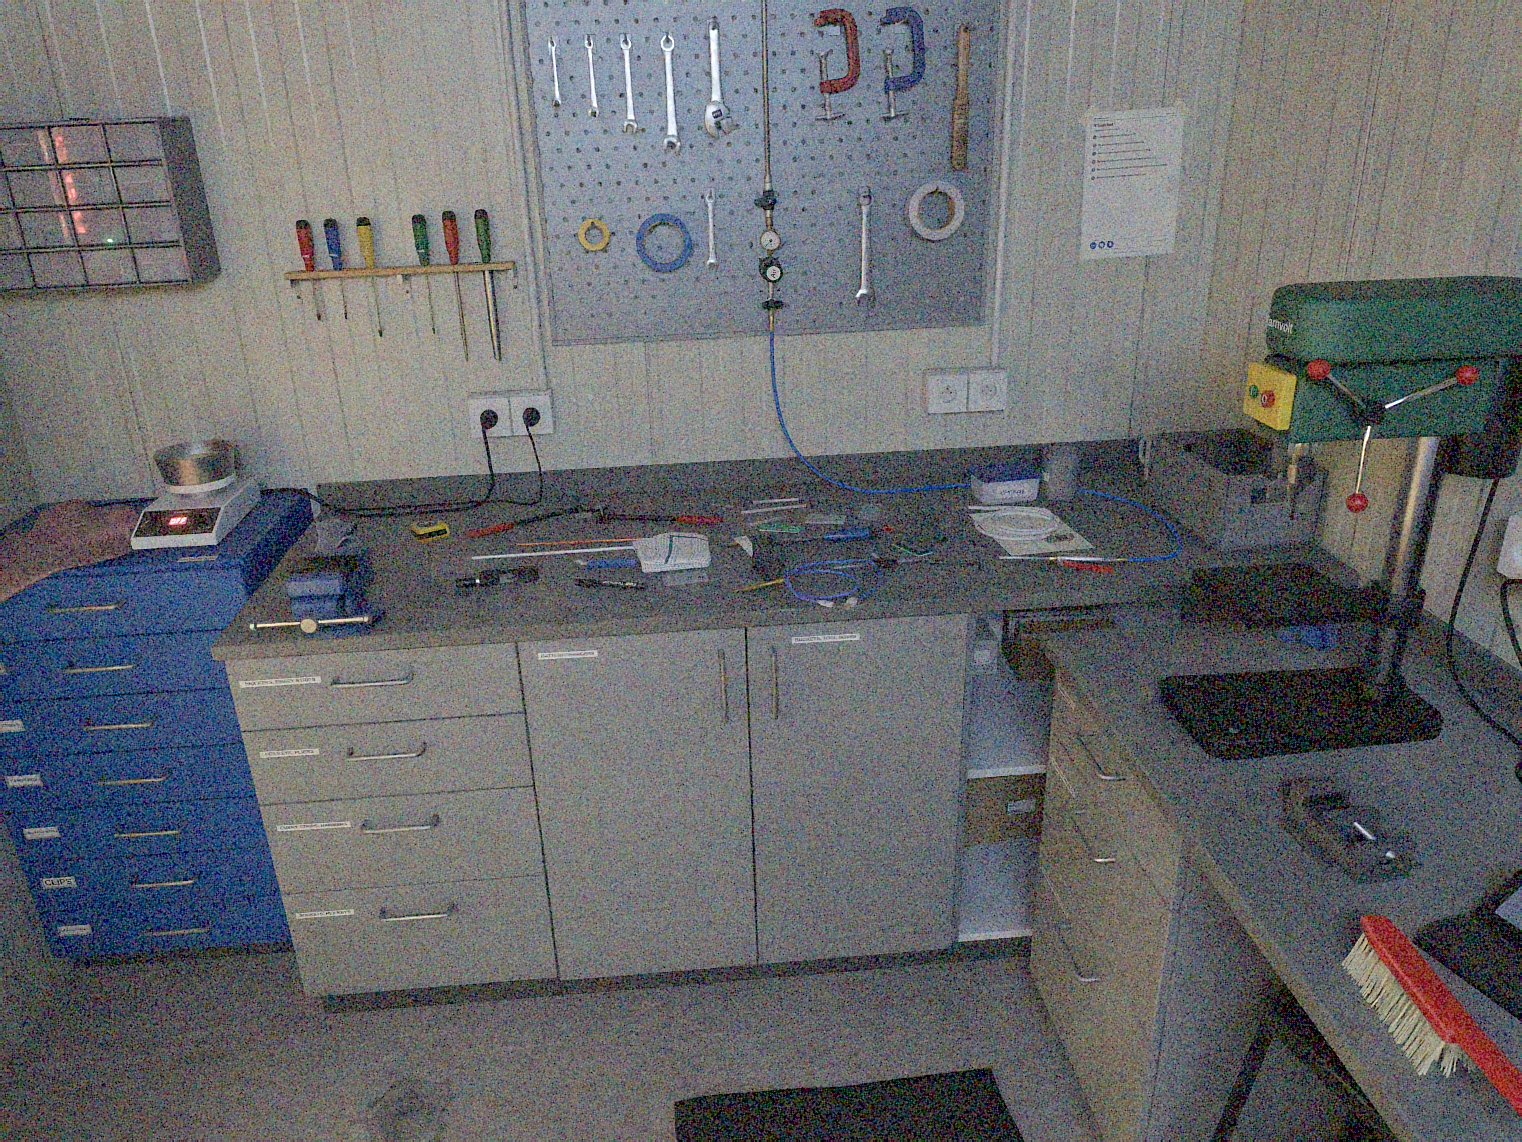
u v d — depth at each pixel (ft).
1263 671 5.525
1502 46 5.111
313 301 7.576
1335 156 6.435
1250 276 7.456
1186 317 8.110
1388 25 5.895
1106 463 8.437
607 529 7.525
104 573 6.743
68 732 7.066
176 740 7.150
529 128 7.265
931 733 6.740
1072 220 7.775
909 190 7.546
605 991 7.596
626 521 7.660
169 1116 6.741
